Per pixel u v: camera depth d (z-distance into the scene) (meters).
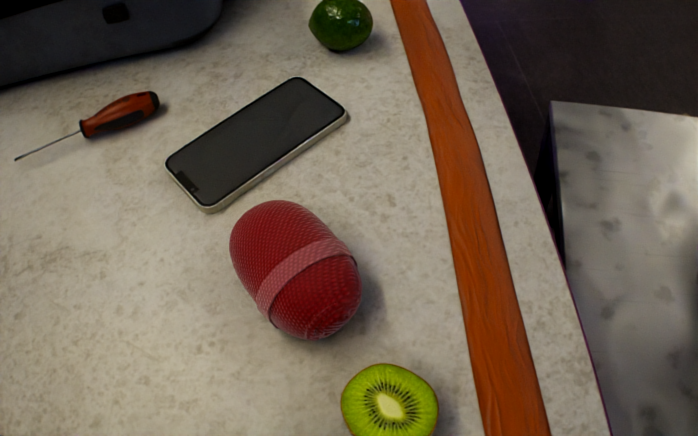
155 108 0.506
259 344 0.369
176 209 0.445
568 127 0.670
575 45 1.413
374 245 0.409
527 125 1.246
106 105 0.534
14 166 0.496
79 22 0.516
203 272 0.407
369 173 0.450
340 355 0.360
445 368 0.348
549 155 0.698
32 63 0.542
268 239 0.353
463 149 0.448
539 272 0.383
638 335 0.500
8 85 0.581
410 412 0.302
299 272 0.338
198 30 0.555
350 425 0.301
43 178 0.481
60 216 0.451
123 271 0.412
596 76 1.333
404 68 0.524
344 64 0.535
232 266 0.408
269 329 0.375
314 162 0.462
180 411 0.343
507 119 0.474
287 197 0.442
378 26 0.569
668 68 1.340
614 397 0.467
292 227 0.357
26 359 0.371
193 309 0.389
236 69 0.546
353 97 0.505
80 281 0.410
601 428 0.312
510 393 0.327
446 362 0.350
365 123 0.484
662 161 0.626
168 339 0.376
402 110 0.490
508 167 0.442
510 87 1.326
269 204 0.375
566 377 0.335
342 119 0.481
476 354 0.349
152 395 0.351
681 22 1.466
